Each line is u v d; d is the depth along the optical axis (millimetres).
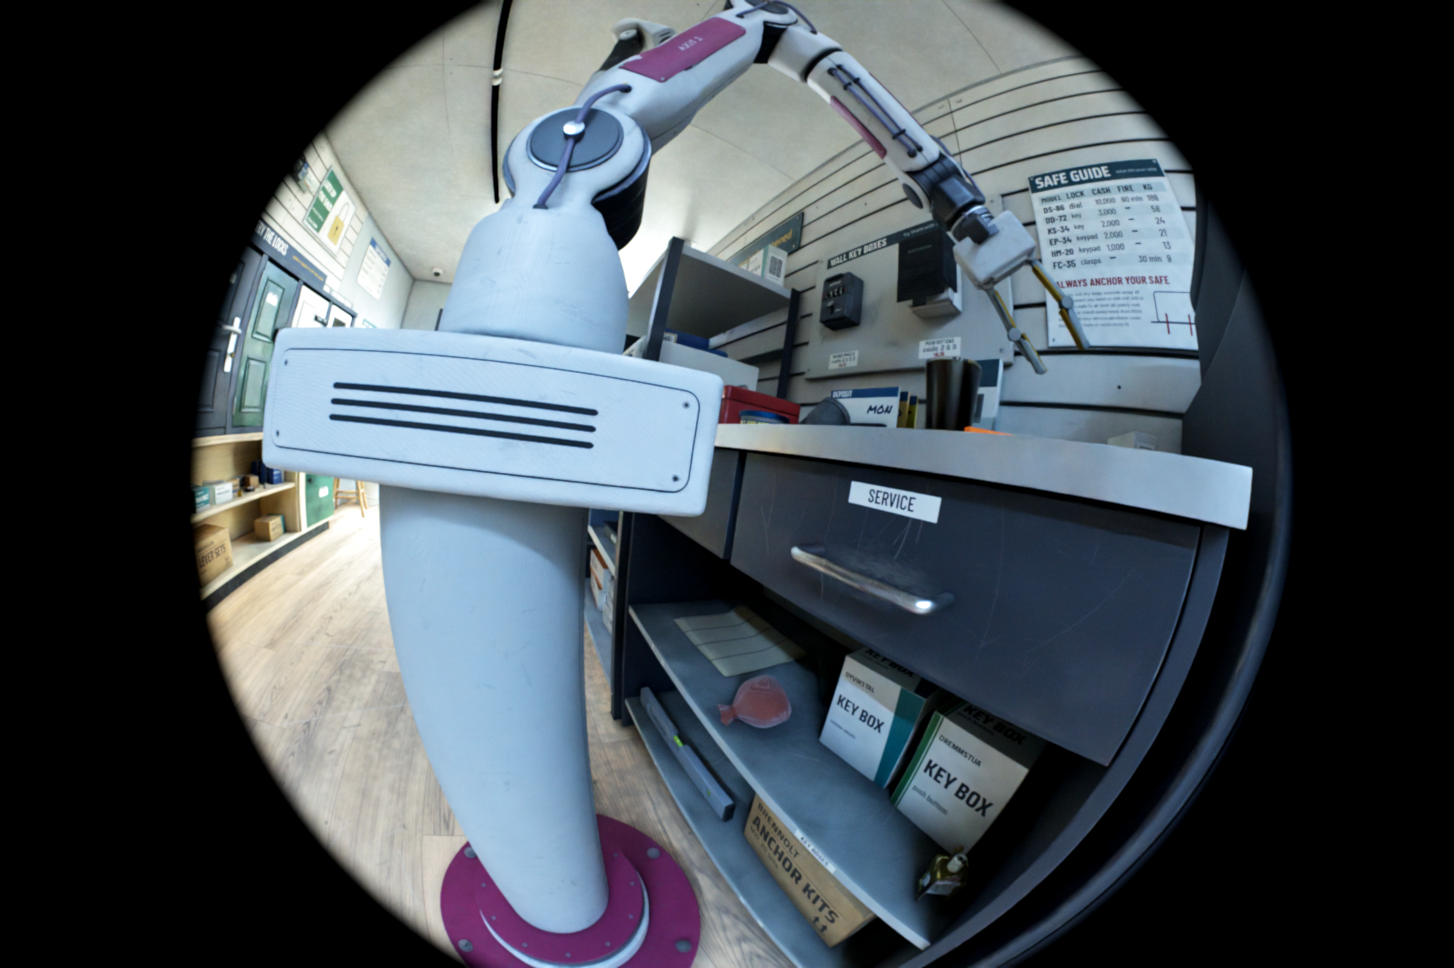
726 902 393
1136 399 333
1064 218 381
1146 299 288
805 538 339
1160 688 85
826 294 844
